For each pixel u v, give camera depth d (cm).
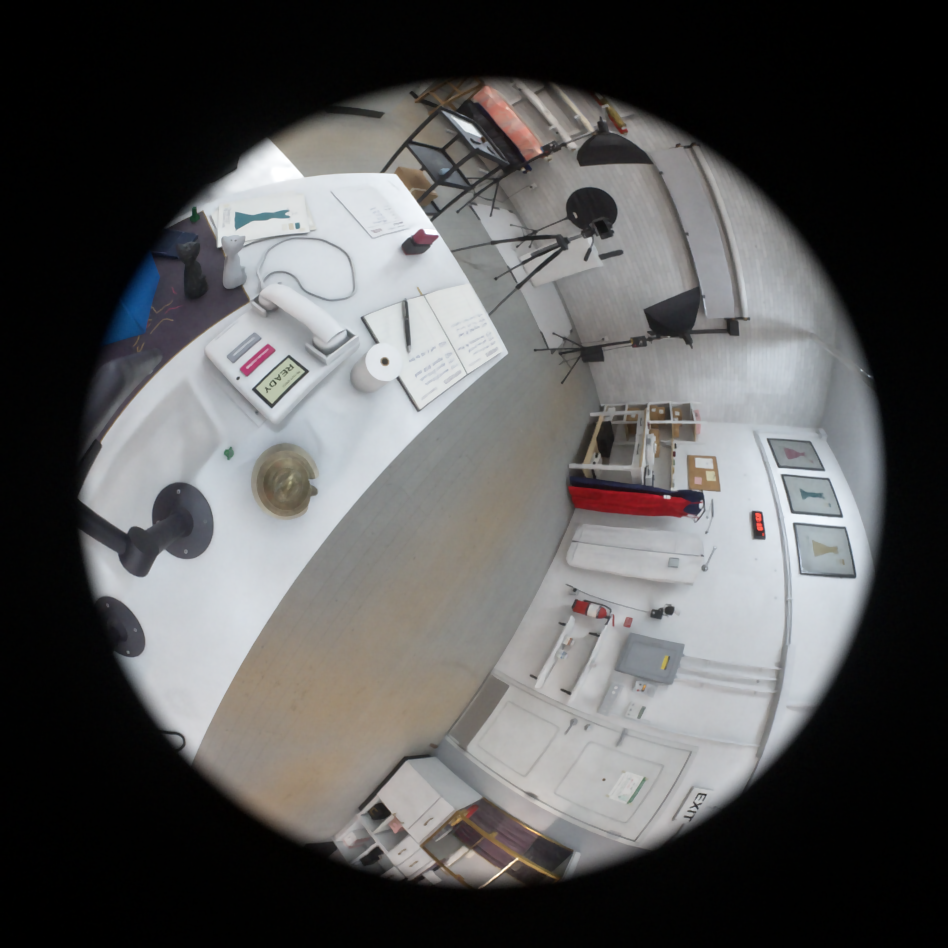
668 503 202.0
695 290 104.4
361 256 33.6
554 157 107.9
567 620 211.6
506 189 169.9
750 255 77.6
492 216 162.2
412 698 134.2
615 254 159.9
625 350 288.9
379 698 114.5
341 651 100.7
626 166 82.7
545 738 129.4
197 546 19.4
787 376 133.0
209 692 14.4
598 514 284.9
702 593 151.4
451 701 164.4
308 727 74.1
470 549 171.7
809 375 102.2
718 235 85.5
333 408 36.9
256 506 27.9
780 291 76.7
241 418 25.0
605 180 111.4
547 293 243.6
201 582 19.3
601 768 87.4
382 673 118.4
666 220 116.1
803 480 121.4
